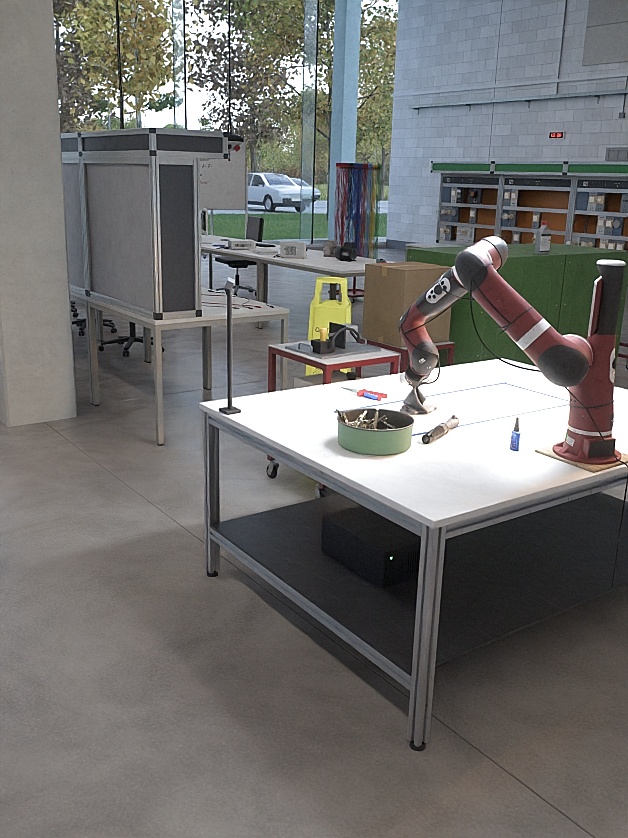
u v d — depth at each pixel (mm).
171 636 2851
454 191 10422
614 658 2792
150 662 2697
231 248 8992
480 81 15954
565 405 3203
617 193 8860
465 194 10626
